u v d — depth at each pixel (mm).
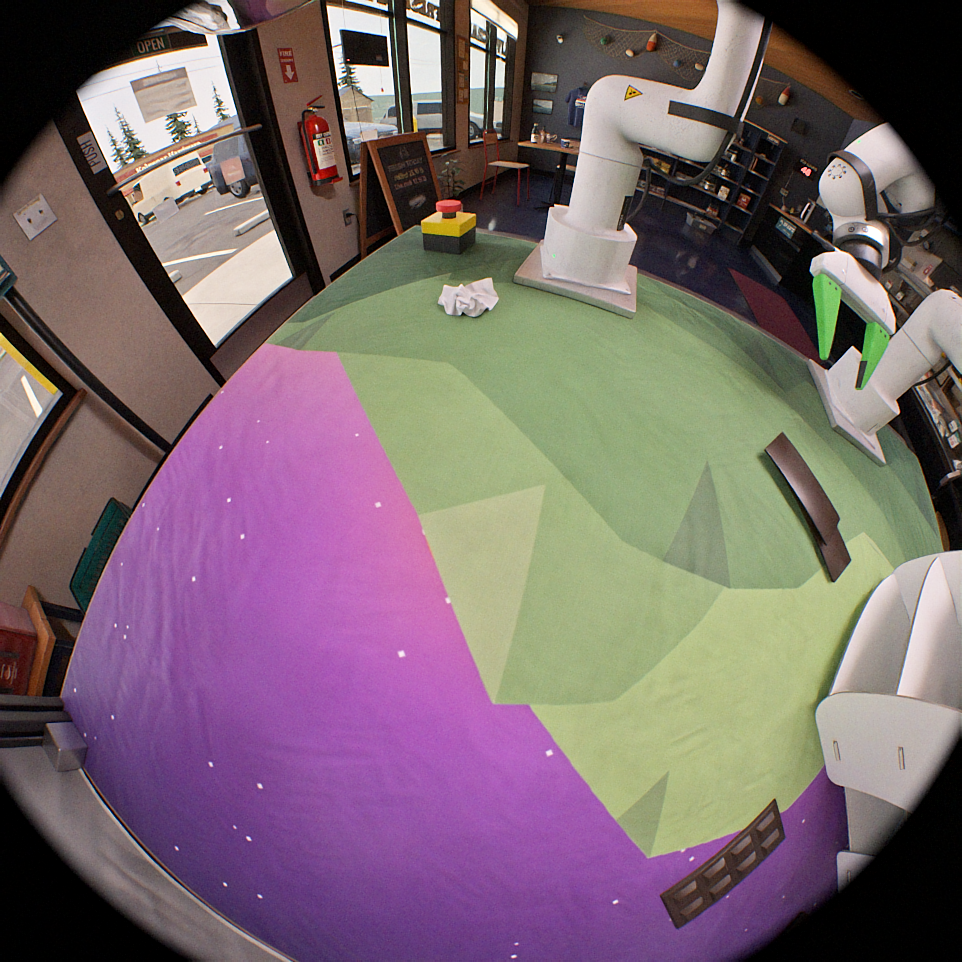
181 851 85
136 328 733
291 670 179
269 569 211
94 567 708
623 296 361
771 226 2458
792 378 336
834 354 1783
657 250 2288
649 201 3264
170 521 225
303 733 159
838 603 184
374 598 205
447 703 175
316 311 360
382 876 109
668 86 120
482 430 269
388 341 324
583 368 307
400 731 165
